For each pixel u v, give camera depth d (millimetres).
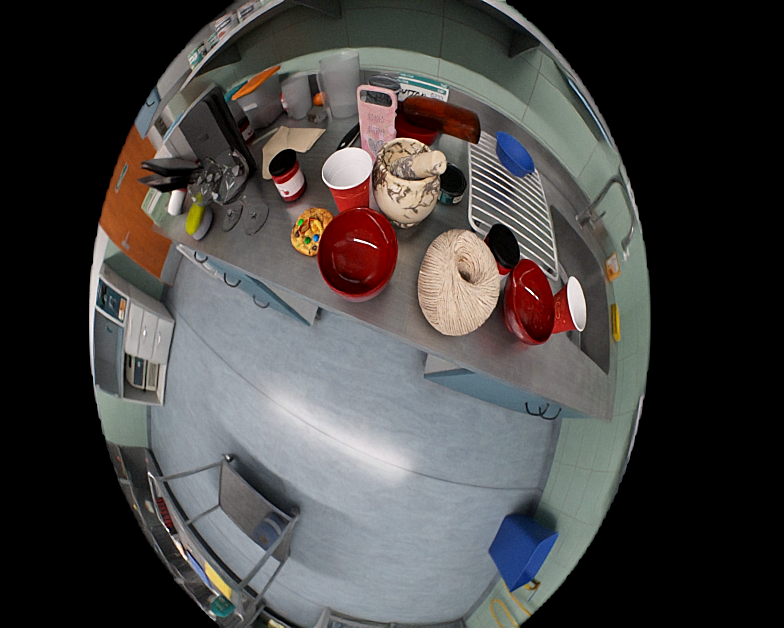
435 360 864
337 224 285
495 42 142
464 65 271
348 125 427
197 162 445
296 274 336
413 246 334
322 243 273
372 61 363
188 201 454
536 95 192
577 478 454
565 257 443
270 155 418
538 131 286
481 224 339
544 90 152
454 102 383
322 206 365
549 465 836
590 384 239
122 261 542
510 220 340
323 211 346
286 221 365
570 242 384
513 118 320
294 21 206
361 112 275
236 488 900
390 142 267
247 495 892
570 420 773
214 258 385
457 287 209
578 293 196
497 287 208
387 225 273
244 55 275
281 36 254
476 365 286
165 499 266
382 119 272
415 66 342
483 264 213
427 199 265
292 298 850
